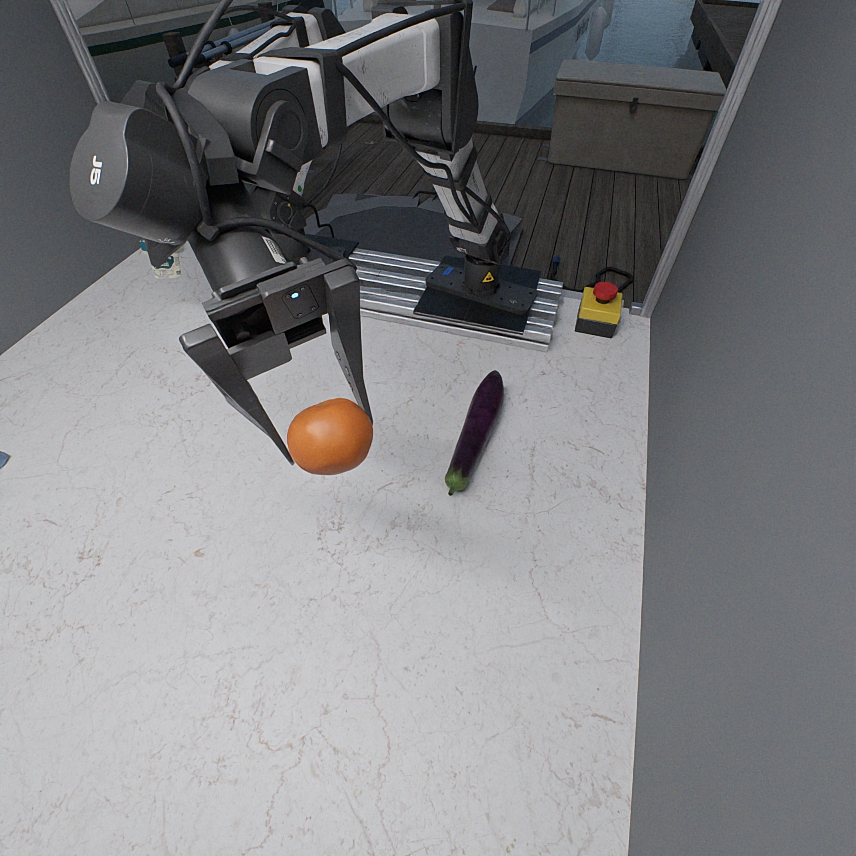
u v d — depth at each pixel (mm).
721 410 437
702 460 454
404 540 584
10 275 807
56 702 468
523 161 3348
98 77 847
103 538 589
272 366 367
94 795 418
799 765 224
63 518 608
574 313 874
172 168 273
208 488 636
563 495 623
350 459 324
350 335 324
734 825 261
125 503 622
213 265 311
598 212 2835
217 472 653
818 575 248
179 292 936
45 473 655
